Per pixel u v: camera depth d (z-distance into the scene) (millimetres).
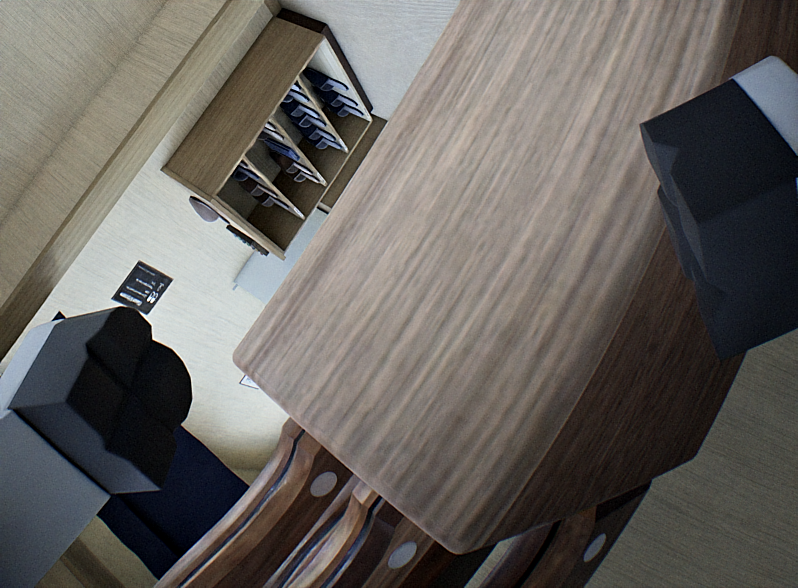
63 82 2341
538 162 110
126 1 2435
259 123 2779
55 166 2357
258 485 119
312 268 138
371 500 95
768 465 948
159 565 1548
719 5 96
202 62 2406
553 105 116
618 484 88
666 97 96
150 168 2809
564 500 81
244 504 117
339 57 3089
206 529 1598
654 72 101
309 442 114
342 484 115
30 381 68
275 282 3457
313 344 122
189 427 3808
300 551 137
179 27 2471
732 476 980
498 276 100
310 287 134
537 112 118
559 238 96
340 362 113
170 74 2360
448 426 87
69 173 2309
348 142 3442
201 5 2485
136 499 1731
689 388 97
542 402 79
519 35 136
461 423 86
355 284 125
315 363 118
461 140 130
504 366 88
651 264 85
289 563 136
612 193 93
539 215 102
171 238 3063
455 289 106
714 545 910
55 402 62
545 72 123
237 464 4548
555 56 123
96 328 71
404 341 106
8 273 2175
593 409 81
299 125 3359
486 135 125
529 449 76
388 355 106
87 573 1474
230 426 4209
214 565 107
